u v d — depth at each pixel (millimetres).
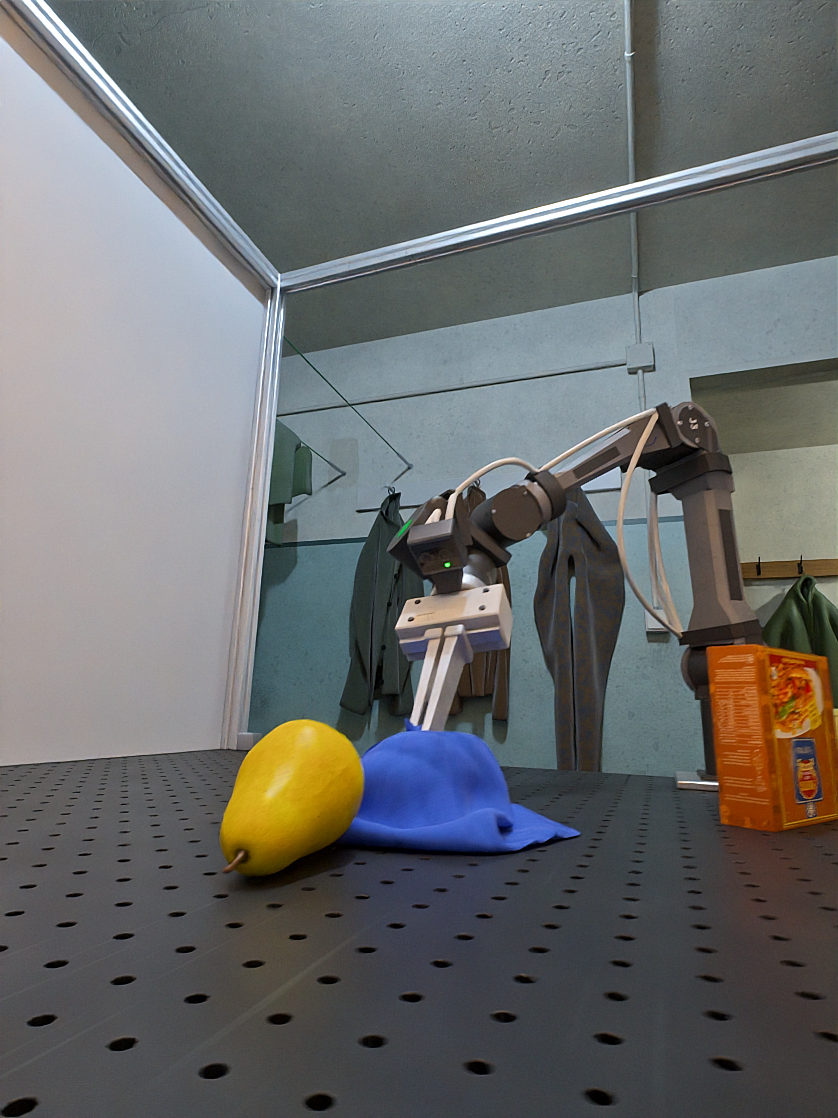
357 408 2491
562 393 2206
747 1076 136
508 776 730
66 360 775
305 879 277
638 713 1877
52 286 762
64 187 787
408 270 2127
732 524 742
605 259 2047
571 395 2193
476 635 529
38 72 762
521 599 2081
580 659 1864
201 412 1006
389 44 1402
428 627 543
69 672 752
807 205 1806
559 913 241
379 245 2016
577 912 243
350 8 1332
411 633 550
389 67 1453
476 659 1946
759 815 434
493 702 1975
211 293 1048
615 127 1584
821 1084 134
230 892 255
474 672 1936
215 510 1024
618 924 231
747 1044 149
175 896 247
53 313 761
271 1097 123
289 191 1814
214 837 356
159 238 940
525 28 1361
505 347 2328
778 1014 165
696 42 1378
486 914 238
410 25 1362
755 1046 148
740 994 176
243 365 1121
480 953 199
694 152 1648
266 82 1497
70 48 772
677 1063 140
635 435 722
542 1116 120
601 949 206
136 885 260
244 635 1032
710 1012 166
